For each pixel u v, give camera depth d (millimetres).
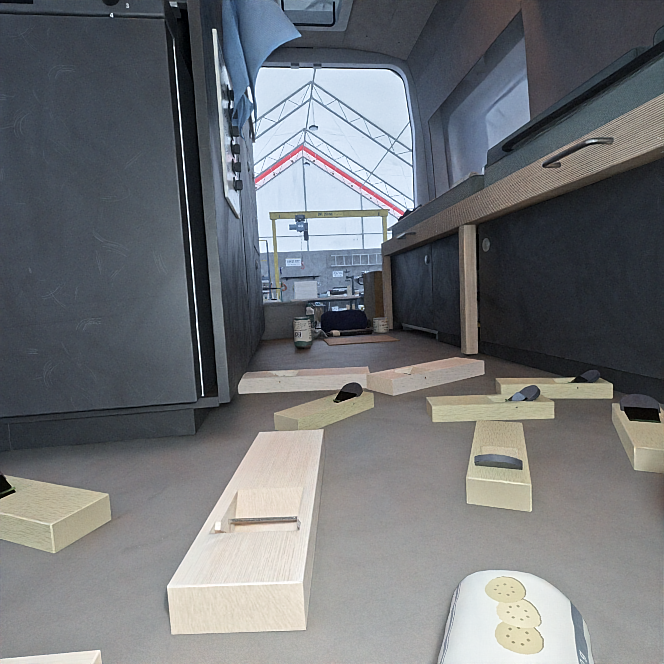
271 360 1306
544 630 167
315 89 13280
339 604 265
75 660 196
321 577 292
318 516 372
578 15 1505
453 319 1362
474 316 1183
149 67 504
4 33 481
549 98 1709
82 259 514
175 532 358
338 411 647
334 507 386
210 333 672
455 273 1324
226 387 595
